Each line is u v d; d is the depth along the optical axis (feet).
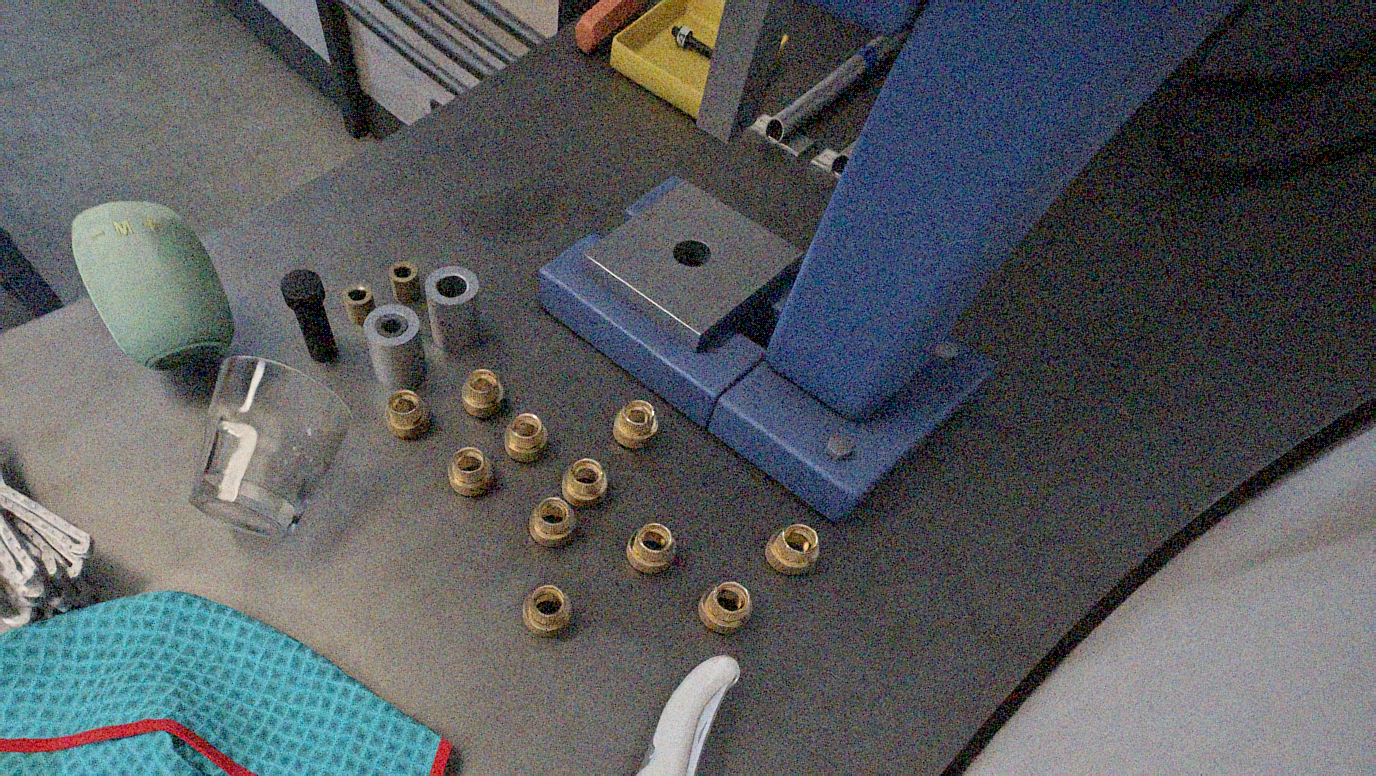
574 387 1.742
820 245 1.332
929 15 1.068
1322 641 0.967
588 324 1.754
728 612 1.389
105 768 1.269
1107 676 1.237
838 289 1.357
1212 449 1.623
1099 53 0.997
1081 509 1.566
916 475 1.613
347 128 6.742
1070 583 1.490
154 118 6.810
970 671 1.407
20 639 1.404
